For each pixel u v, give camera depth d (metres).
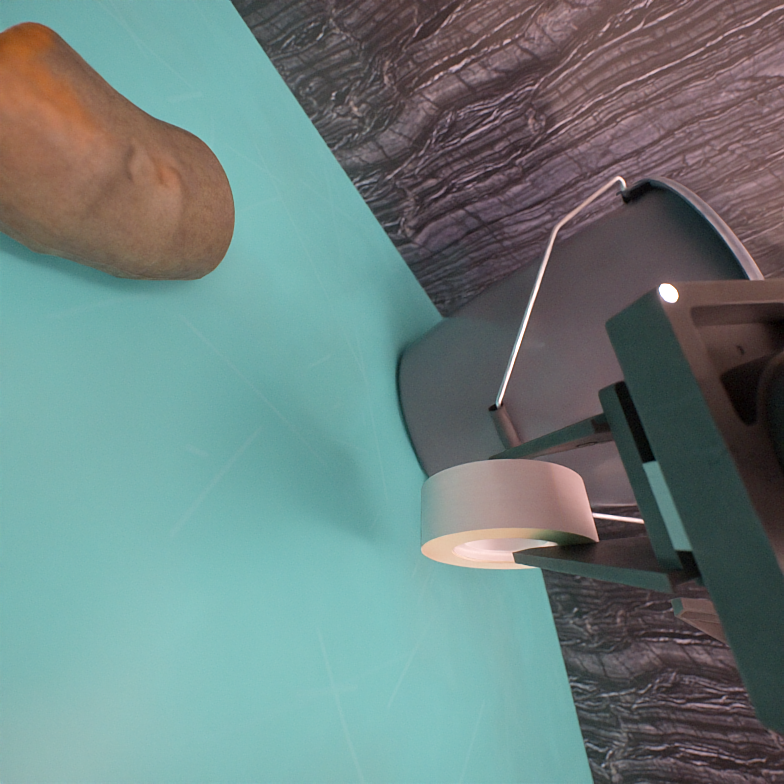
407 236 0.563
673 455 0.093
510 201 0.526
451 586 0.345
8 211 0.112
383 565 0.265
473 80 0.420
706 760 0.472
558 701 0.503
